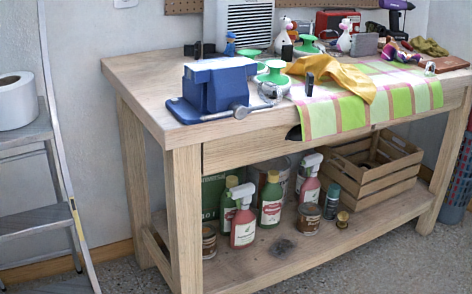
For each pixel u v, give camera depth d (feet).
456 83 4.346
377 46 5.047
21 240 4.765
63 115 4.380
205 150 3.232
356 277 5.400
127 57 4.253
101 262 5.507
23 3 3.571
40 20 2.879
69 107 4.376
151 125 2.987
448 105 4.789
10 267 4.834
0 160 3.423
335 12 5.127
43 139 2.996
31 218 3.116
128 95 3.419
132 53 4.390
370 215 5.348
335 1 5.391
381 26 5.248
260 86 3.279
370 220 5.252
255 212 5.380
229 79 2.674
